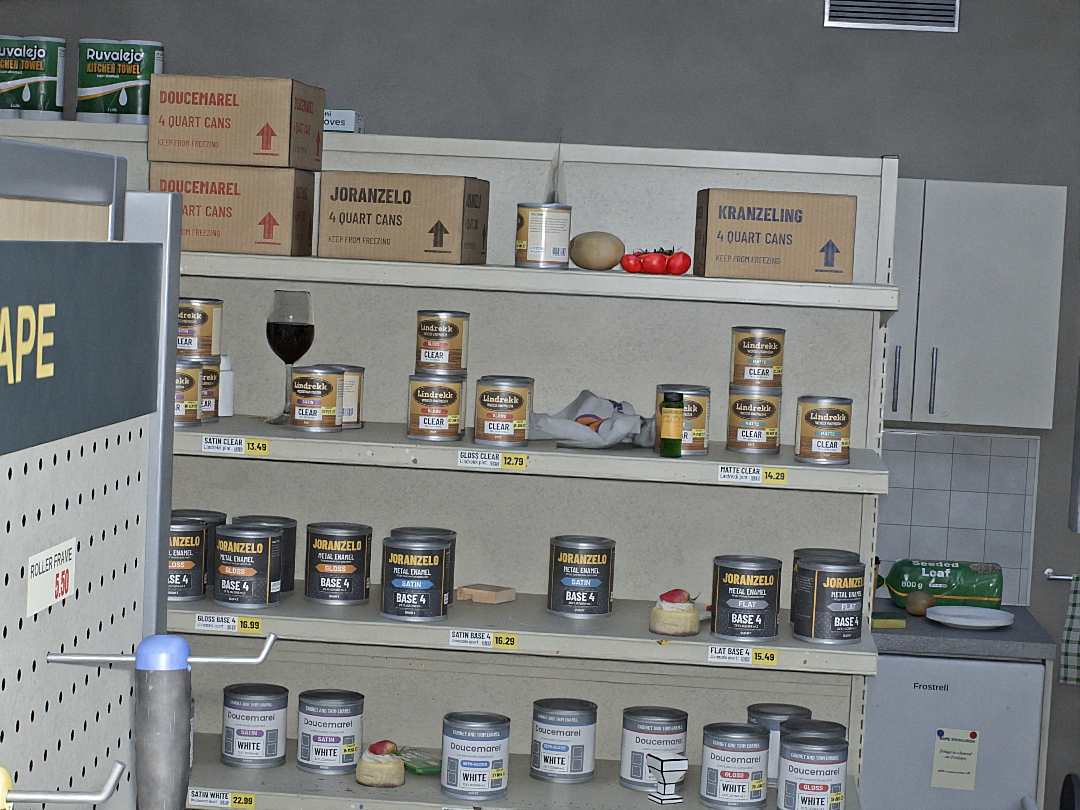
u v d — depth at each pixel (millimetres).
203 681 4149
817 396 3731
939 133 6307
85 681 1283
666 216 4032
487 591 3931
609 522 4075
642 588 4078
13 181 1195
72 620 1251
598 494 4073
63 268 1183
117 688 1355
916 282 6040
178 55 6451
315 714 3852
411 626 3682
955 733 5788
